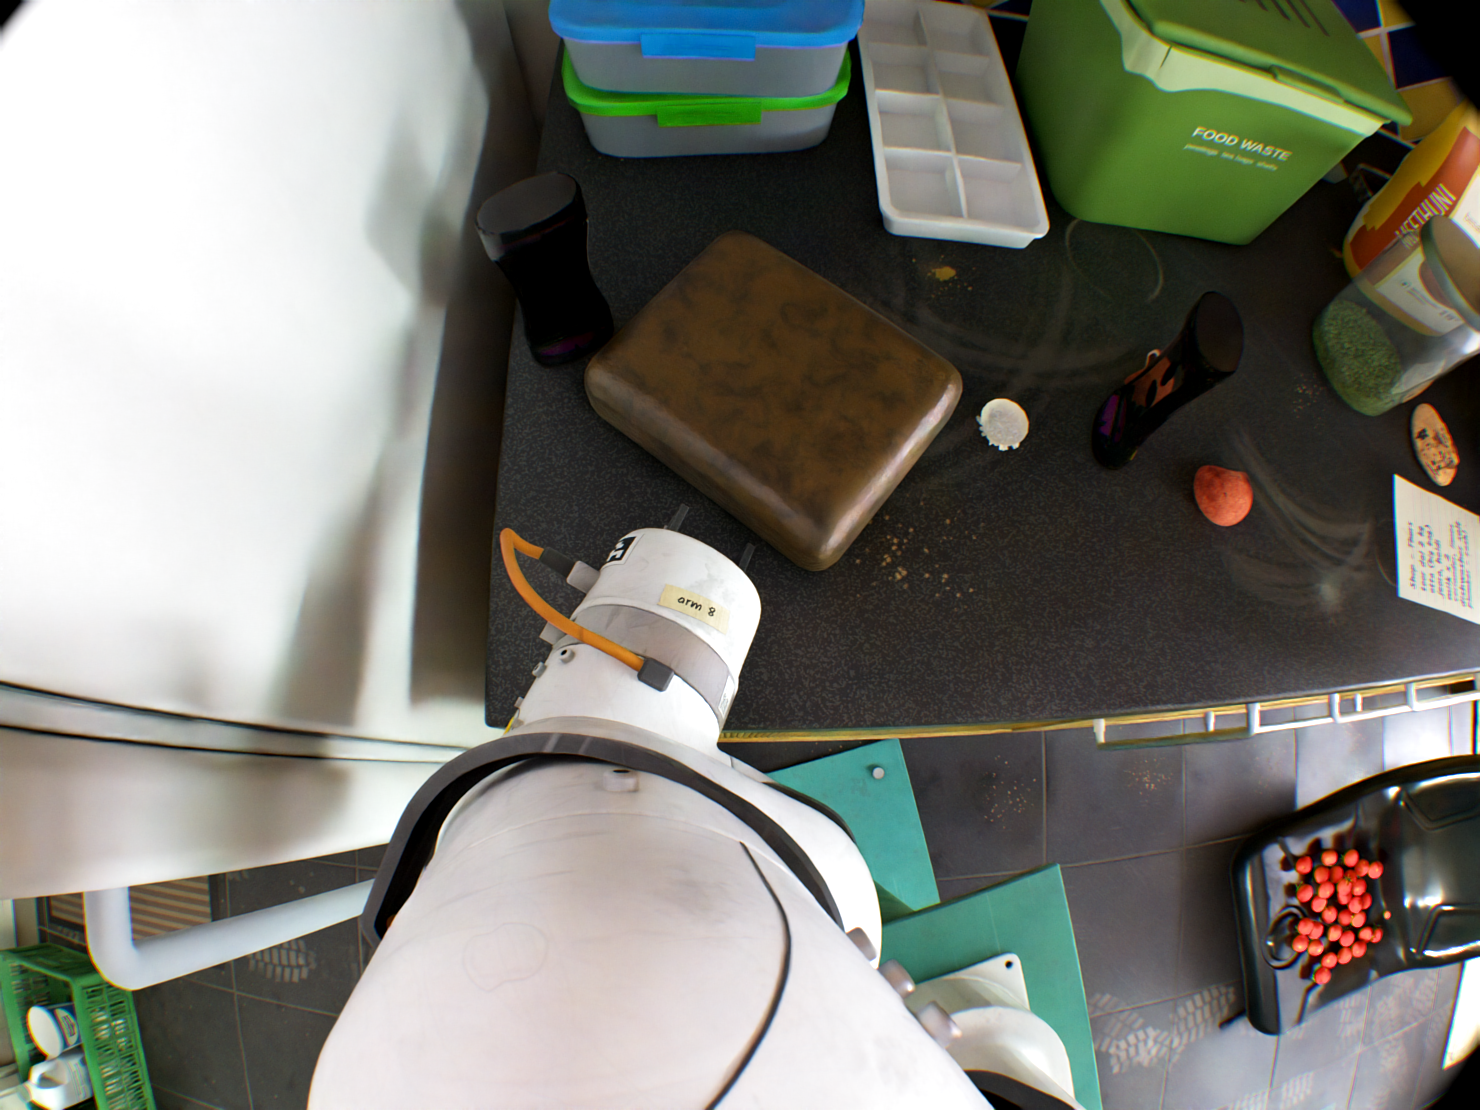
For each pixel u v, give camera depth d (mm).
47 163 135
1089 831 1263
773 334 399
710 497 412
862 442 382
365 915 152
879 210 500
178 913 1234
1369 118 306
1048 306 482
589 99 451
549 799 124
